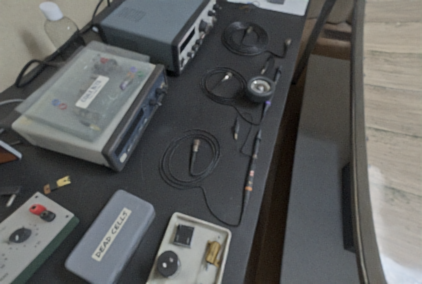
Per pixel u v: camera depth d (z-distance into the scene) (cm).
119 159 42.1
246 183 43.2
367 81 47.3
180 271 34.9
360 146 41.2
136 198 38.2
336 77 139.9
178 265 31.8
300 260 87.4
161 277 34.9
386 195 34.8
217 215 40.1
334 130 119.1
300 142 115.1
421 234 32.4
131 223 36.1
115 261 33.4
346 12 199.8
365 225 34.3
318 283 84.0
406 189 35.4
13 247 34.8
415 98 44.8
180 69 56.2
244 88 56.5
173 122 50.8
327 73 141.8
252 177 42.8
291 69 60.2
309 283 83.9
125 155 43.2
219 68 60.4
